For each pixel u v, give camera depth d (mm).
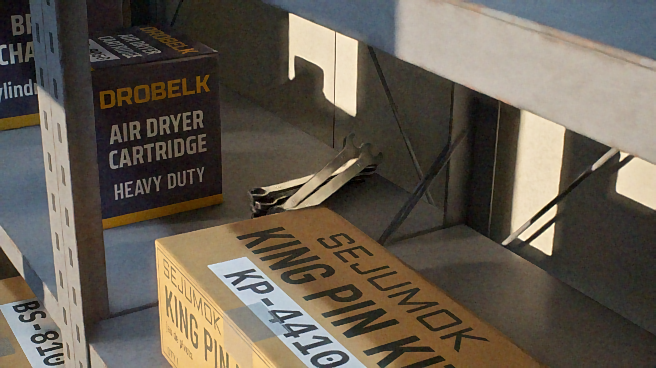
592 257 1026
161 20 1859
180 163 1139
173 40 1161
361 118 1345
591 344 914
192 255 822
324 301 757
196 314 794
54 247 927
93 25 1416
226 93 1568
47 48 824
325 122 1427
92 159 882
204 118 1137
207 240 847
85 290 921
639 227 964
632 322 951
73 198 848
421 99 1223
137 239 1097
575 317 958
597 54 322
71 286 902
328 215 896
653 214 946
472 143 1114
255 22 1547
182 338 834
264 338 707
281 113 1532
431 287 778
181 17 1779
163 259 838
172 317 846
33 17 842
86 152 876
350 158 1234
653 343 917
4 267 1929
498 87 366
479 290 1004
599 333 932
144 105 1092
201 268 801
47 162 891
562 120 341
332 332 717
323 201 1197
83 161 878
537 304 980
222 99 1541
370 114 1325
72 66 844
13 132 1396
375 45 428
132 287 999
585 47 327
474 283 1017
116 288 996
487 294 997
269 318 733
